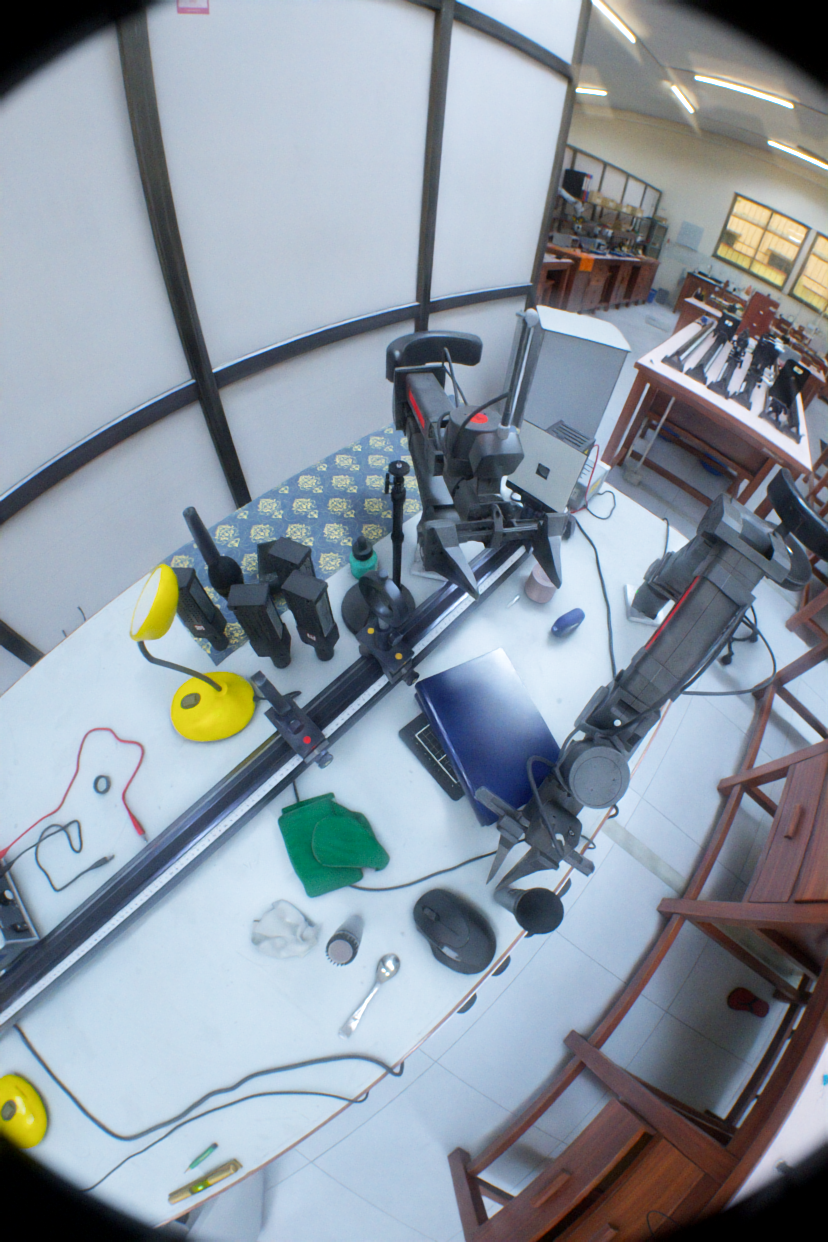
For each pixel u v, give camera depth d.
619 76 2.325
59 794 0.467
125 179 0.486
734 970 0.951
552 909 0.313
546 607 0.711
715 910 0.853
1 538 0.799
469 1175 0.530
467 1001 0.422
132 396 0.906
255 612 0.474
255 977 0.381
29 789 0.460
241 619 0.485
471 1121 0.717
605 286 4.359
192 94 0.412
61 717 0.533
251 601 0.464
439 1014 0.374
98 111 0.318
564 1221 0.291
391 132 0.791
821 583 2.063
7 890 0.342
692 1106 0.660
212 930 0.407
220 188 0.658
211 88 0.424
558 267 3.351
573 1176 0.352
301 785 0.527
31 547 0.897
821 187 2.514
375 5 0.390
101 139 0.374
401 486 0.446
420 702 0.581
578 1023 0.909
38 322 0.575
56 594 1.051
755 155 2.865
